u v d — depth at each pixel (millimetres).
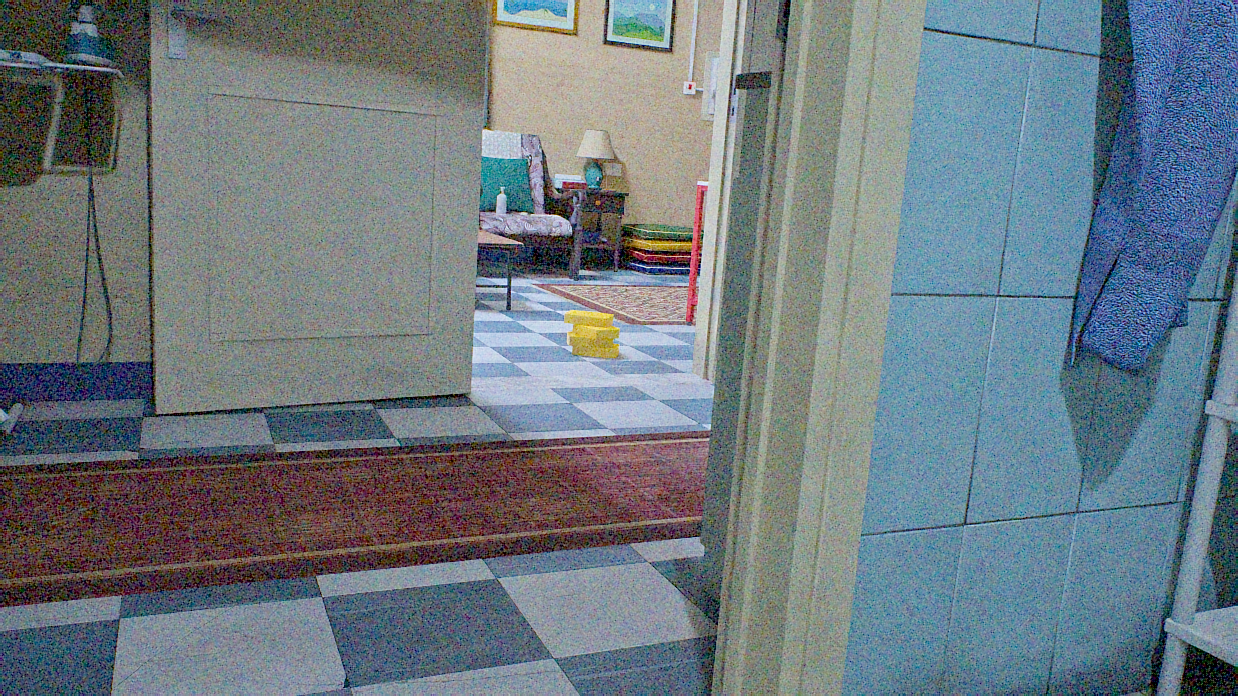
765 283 1228
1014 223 1230
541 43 6824
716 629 1628
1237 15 1130
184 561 1730
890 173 1133
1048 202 1246
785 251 1203
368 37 2693
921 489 1255
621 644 1553
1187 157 1166
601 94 7072
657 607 1693
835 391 1168
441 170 2880
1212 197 1172
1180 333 1394
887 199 1138
